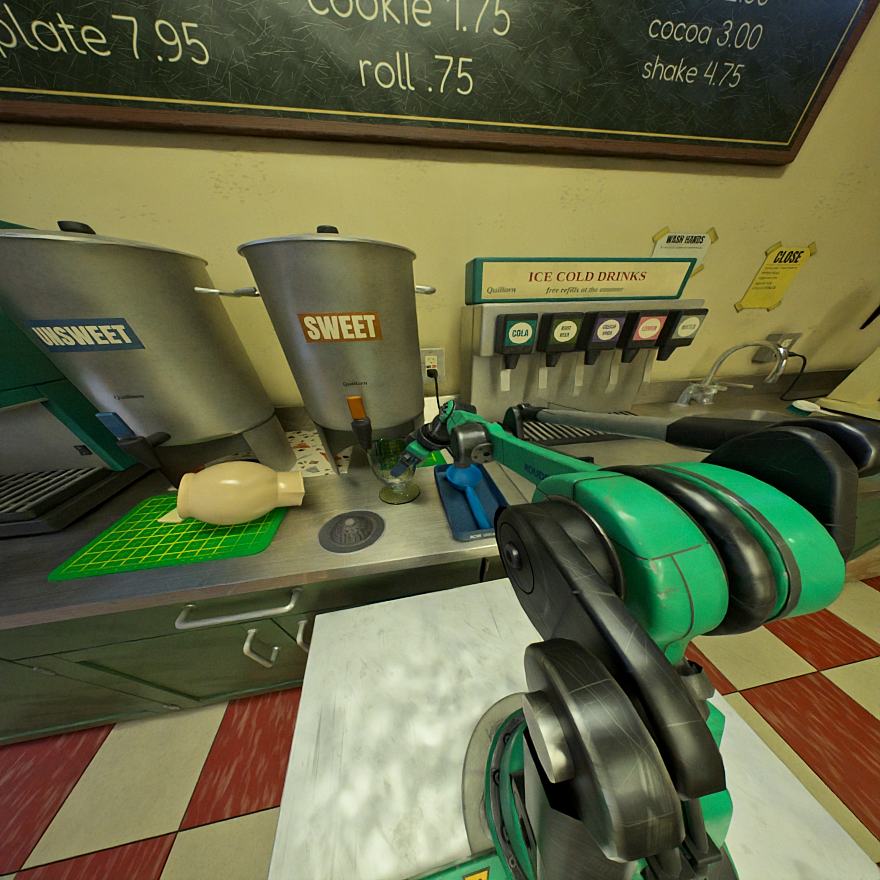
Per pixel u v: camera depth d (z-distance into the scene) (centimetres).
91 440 54.9
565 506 8.5
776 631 99.2
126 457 61.0
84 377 39.6
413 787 24.7
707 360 102.8
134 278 35.8
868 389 88.4
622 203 68.5
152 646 50.1
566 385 79.9
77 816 65.7
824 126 65.5
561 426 84.2
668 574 6.0
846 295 95.2
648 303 62.4
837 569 6.5
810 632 98.7
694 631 6.3
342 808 23.7
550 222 68.5
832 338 106.0
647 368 73.9
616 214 69.7
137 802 67.4
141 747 76.0
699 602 6.0
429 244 67.3
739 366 107.1
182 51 44.4
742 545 6.2
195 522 50.0
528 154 60.2
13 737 67.4
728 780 24.6
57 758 74.5
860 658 91.1
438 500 54.7
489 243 69.2
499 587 42.4
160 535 47.2
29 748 76.4
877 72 61.1
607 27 49.8
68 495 50.9
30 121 47.1
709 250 78.7
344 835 22.5
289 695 85.7
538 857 5.7
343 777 25.3
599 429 16.5
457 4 45.8
